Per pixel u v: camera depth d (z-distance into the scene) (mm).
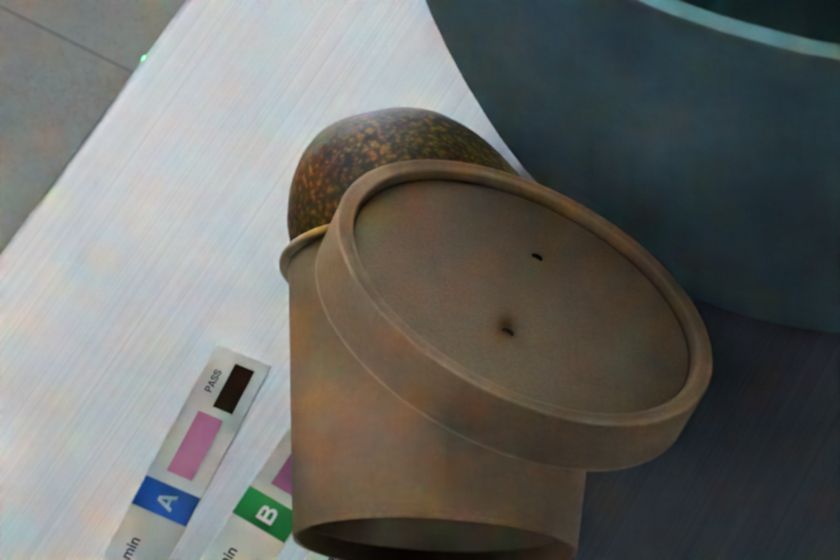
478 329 468
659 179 473
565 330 482
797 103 407
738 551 591
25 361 641
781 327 620
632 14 401
